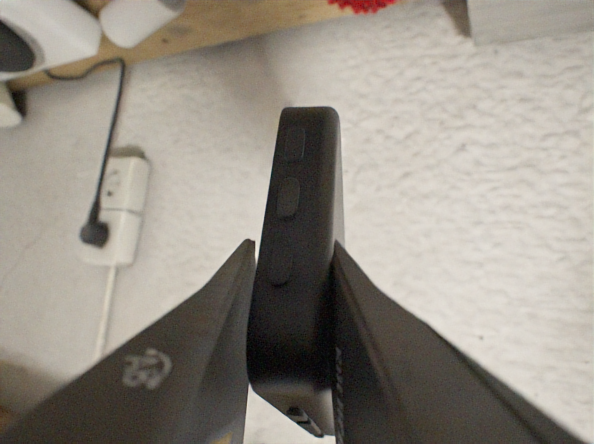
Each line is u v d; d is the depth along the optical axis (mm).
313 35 535
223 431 64
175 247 584
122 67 630
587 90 374
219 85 599
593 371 335
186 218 582
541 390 351
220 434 62
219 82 601
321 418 118
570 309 351
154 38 596
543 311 360
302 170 97
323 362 78
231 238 537
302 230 88
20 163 832
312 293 80
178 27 561
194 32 569
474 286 391
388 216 444
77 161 739
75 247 694
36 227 760
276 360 77
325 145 100
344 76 502
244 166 550
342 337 76
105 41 619
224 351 65
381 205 449
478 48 430
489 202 398
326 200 92
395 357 54
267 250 87
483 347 379
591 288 347
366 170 464
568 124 377
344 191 473
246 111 565
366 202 458
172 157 620
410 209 434
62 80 761
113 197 610
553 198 373
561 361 348
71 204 720
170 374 50
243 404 84
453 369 52
